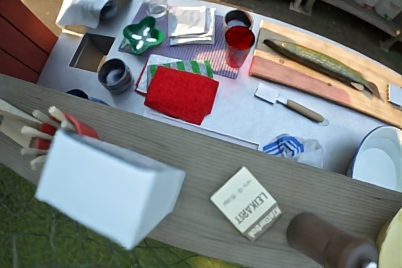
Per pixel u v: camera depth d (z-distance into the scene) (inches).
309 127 23.51
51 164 5.26
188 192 11.25
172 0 26.73
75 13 23.25
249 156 11.58
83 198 5.10
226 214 10.51
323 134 23.36
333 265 6.14
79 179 5.19
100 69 21.95
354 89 23.40
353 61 24.12
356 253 5.64
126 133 11.82
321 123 23.25
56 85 24.60
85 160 5.28
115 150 6.57
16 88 12.45
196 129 23.32
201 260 51.84
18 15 19.61
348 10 56.33
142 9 26.38
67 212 5.05
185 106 22.02
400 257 9.75
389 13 53.14
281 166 11.48
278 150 22.79
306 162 21.29
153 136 11.78
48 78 24.81
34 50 25.03
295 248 10.06
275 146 22.89
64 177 5.20
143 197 5.15
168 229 10.89
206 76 23.00
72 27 26.25
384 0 50.50
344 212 10.95
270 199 10.63
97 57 31.01
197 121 23.19
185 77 21.92
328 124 23.21
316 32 63.95
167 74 21.99
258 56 24.04
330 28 64.45
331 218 10.91
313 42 24.51
